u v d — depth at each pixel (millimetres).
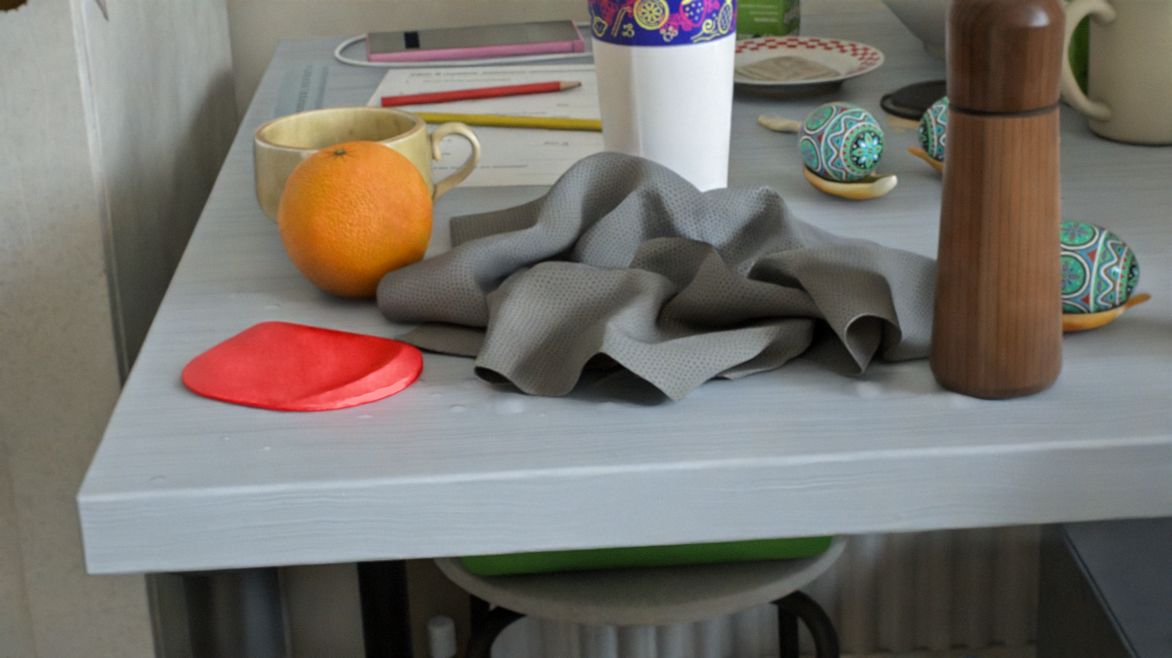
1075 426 852
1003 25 825
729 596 1366
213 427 889
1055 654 1664
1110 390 886
